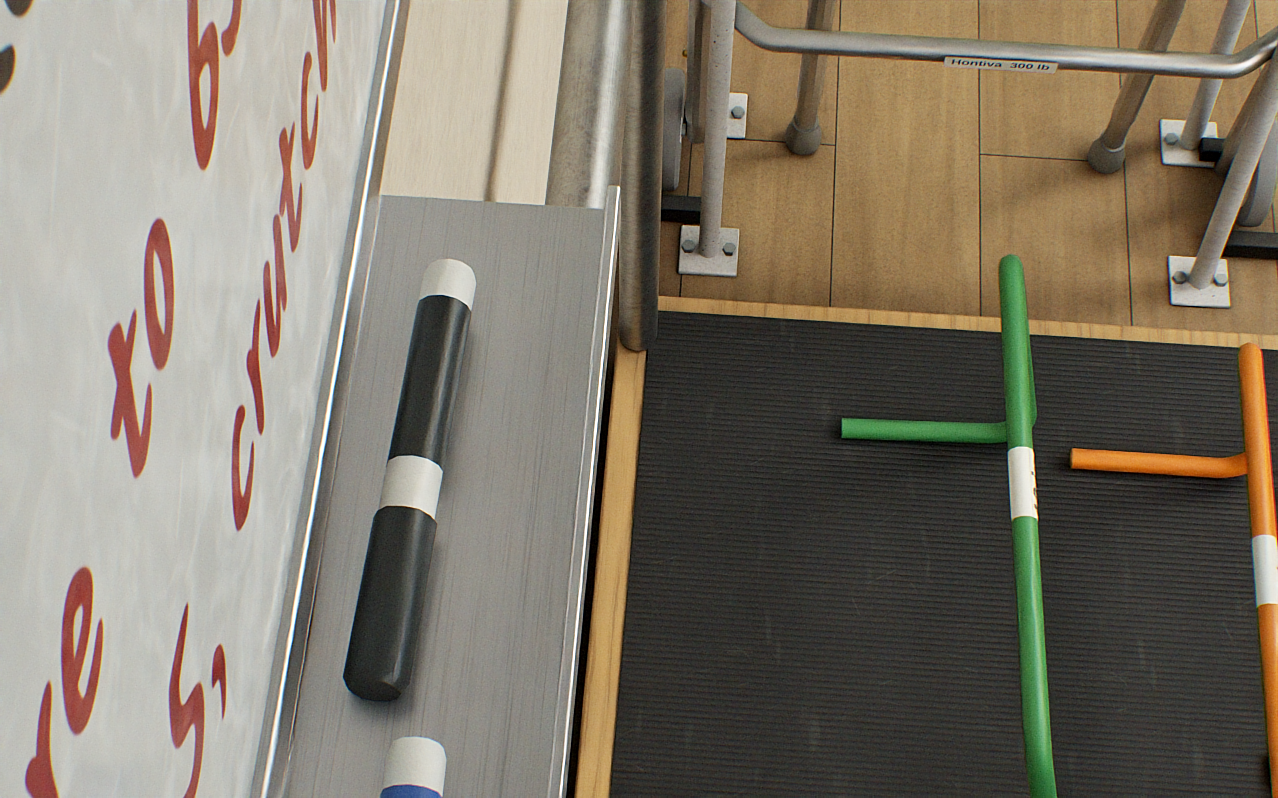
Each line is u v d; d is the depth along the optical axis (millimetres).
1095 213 2387
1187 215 2387
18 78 347
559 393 657
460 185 1051
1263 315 2322
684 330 2153
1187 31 2519
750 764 1924
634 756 1926
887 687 1963
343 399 651
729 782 1915
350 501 637
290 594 602
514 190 1326
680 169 2409
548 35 1497
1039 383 2128
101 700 420
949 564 2027
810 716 1948
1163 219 2384
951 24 2519
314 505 617
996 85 2475
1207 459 2067
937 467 2079
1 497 352
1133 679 1971
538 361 662
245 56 508
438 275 660
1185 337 2160
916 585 2015
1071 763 1929
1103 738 1941
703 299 2176
